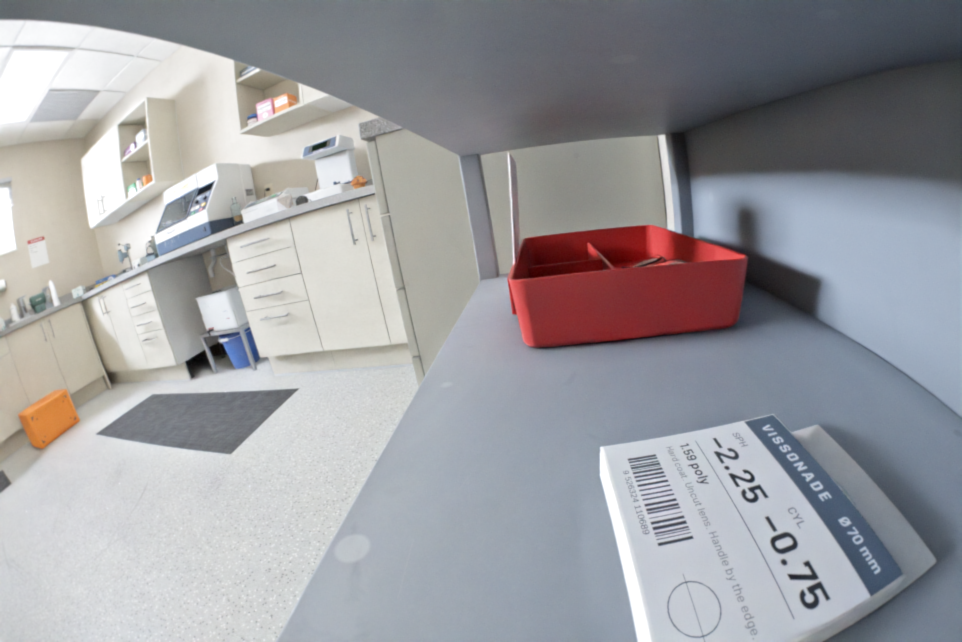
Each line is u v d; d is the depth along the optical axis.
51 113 1.510
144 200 2.329
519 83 0.172
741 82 0.159
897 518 0.055
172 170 2.165
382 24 0.088
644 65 0.147
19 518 0.737
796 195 0.200
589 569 0.089
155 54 1.795
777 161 0.213
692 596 0.061
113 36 1.265
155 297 2.038
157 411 1.804
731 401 0.144
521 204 0.560
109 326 2.237
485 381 0.212
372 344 1.850
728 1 0.072
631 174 0.516
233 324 2.200
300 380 1.980
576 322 0.227
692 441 0.110
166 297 2.135
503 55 0.130
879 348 0.134
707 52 0.121
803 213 0.197
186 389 2.131
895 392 0.103
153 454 1.344
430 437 0.167
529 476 0.132
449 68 0.137
